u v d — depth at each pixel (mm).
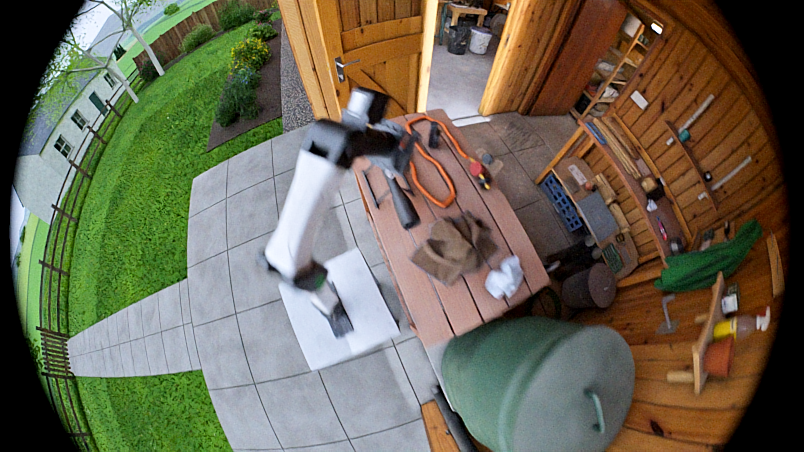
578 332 372
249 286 1576
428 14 1045
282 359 1379
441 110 1004
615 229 1462
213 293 1532
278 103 2455
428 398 1307
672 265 636
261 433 1113
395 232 762
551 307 1538
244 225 1779
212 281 1571
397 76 1431
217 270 1611
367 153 377
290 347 1419
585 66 1617
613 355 337
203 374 1249
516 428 302
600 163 1601
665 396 240
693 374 183
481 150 2113
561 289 1591
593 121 1194
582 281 1337
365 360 1409
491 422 382
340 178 322
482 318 663
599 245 1424
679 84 516
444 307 671
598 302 1186
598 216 1504
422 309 668
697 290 450
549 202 1904
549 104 2204
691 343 292
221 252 1678
